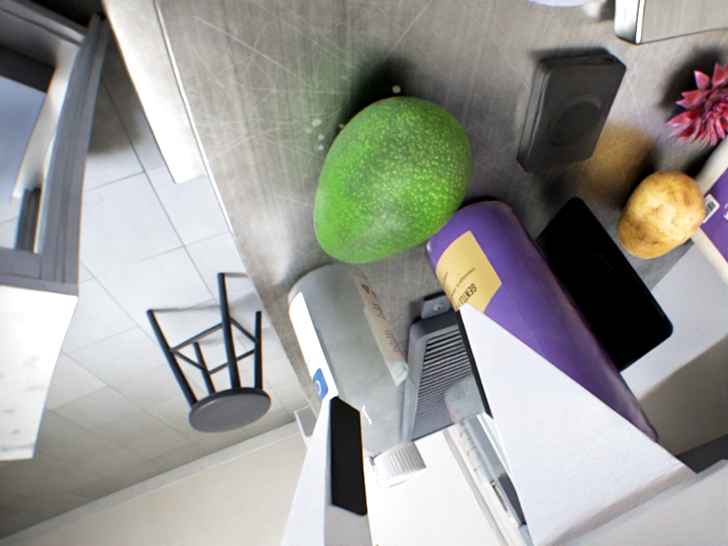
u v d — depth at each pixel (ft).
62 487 5.681
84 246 2.846
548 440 0.211
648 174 1.222
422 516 8.020
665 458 0.175
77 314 3.349
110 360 4.174
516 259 0.922
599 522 0.173
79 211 1.128
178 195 3.087
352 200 0.564
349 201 0.566
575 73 0.686
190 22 0.353
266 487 8.125
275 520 7.904
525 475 0.206
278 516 7.956
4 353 0.965
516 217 1.009
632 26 0.596
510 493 2.651
